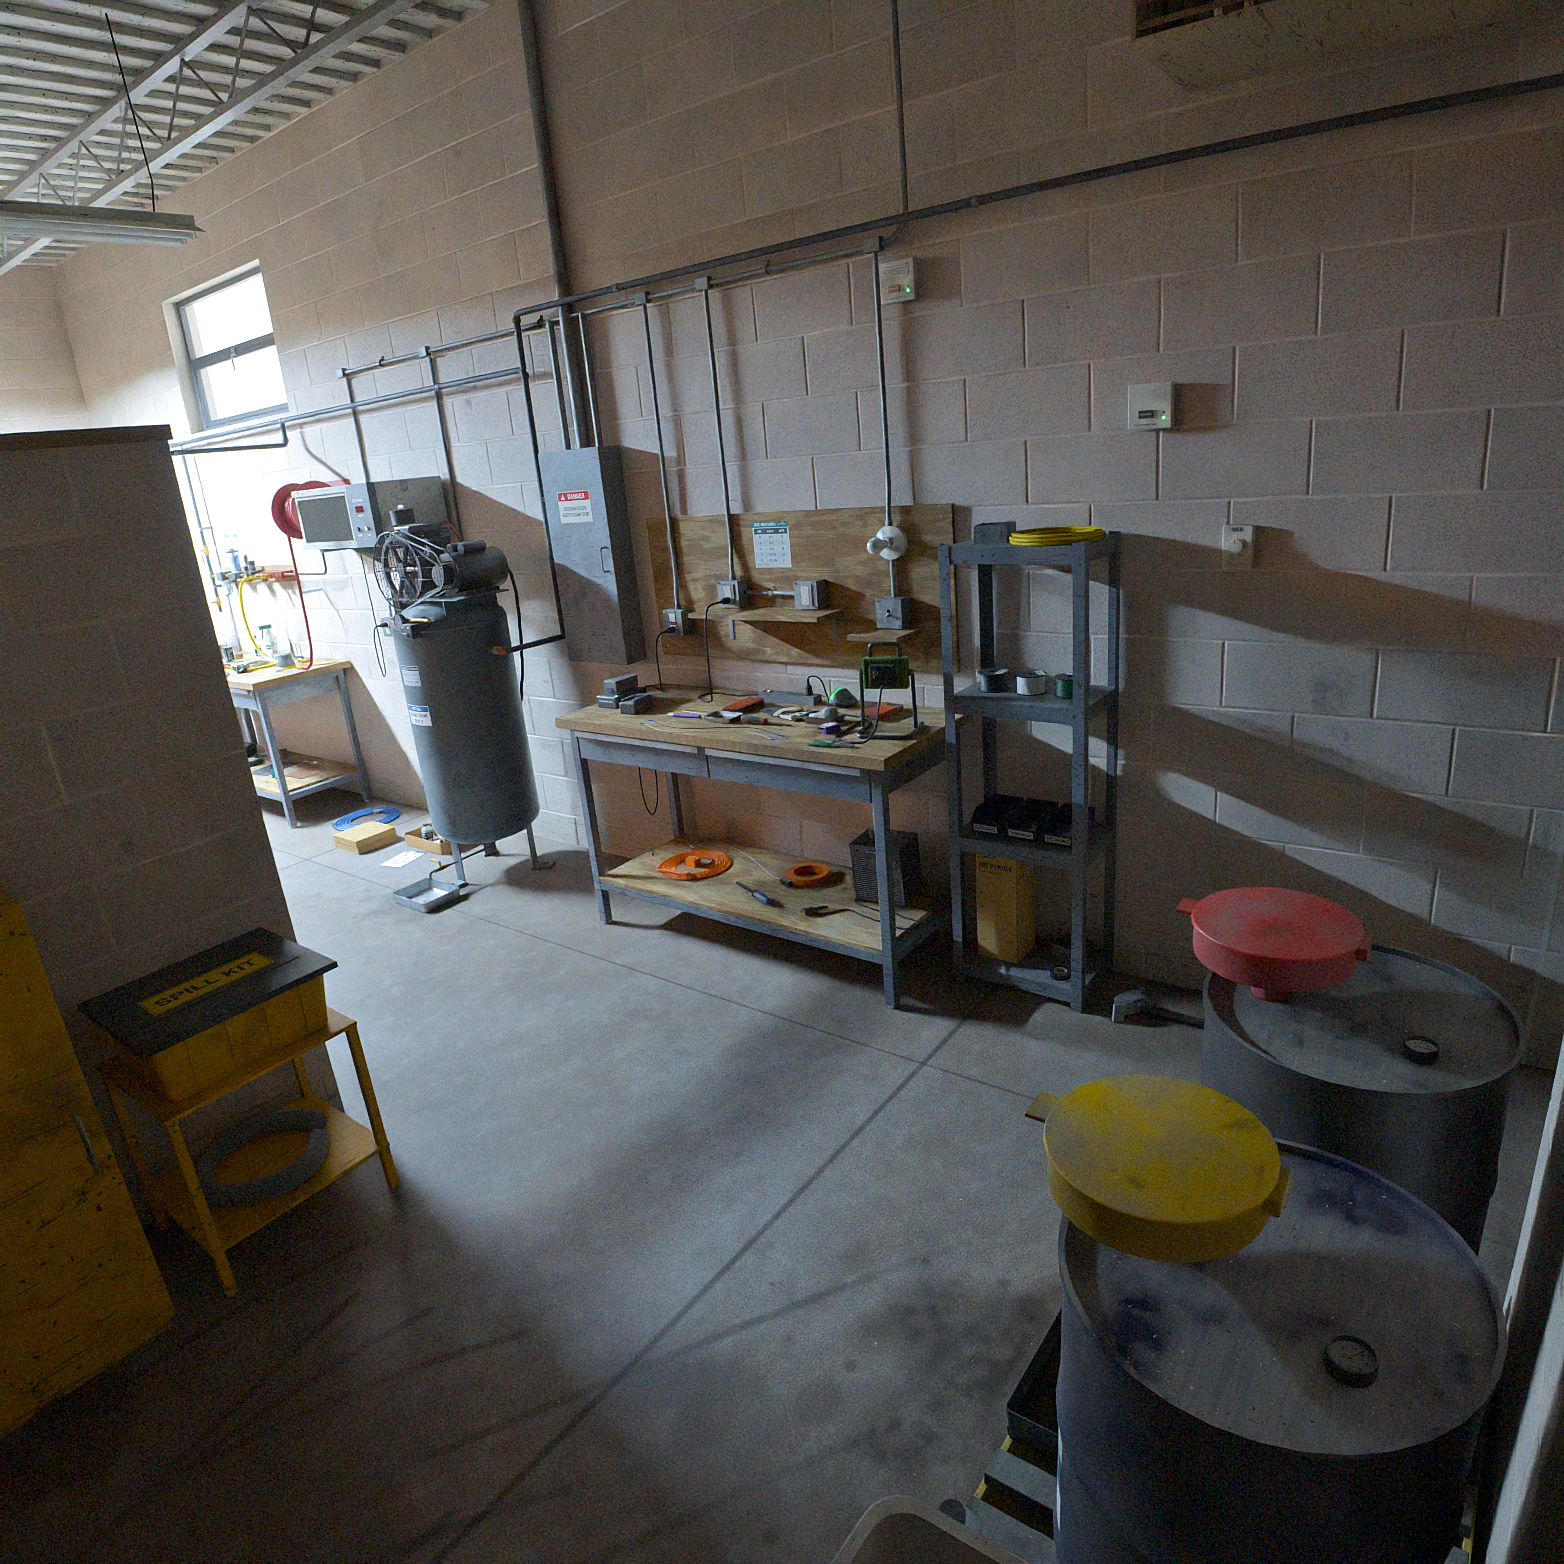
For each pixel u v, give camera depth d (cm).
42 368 681.0
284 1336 220.9
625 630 420.9
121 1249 210.2
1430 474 244.9
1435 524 247.6
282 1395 205.6
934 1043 311.8
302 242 492.0
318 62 333.0
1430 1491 91.3
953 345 309.3
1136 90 256.9
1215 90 246.3
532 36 364.0
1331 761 280.2
